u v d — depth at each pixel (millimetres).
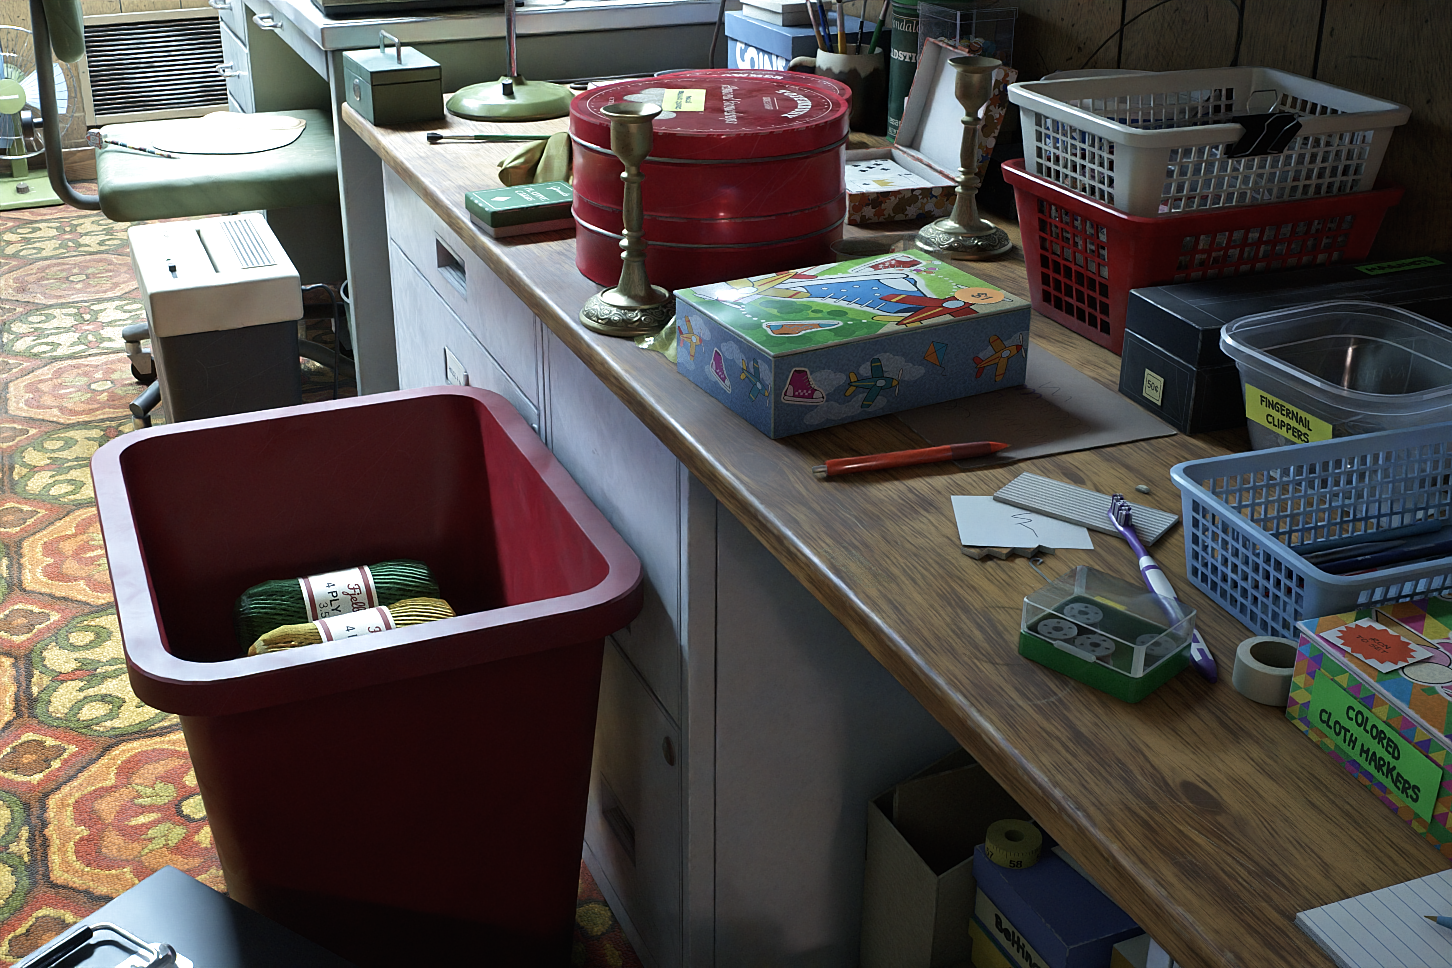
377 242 2241
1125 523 976
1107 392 1190
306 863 1322
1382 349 1154
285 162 2531
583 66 2259
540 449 1558
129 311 3316
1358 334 1140
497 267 1495
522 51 2216
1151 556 960
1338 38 1356
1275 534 951
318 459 1653
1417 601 804
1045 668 845
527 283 1418
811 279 1224
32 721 1956
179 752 1902
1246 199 1229
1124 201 1199
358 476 1676
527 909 1445
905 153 1848
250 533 1649
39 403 2868
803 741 1391
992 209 1636
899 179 1658
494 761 1349
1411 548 949
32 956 1175
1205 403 1116
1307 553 949
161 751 1903
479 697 1312
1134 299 1158
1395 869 696
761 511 1015
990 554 961
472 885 1405
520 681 1320
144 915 1219
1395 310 1100
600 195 1373
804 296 1188
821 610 1342
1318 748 780
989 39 1844
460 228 1601
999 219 1606
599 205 1379
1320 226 1271
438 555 1737
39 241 3763
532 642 1273
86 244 3741
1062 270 1295
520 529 1575
